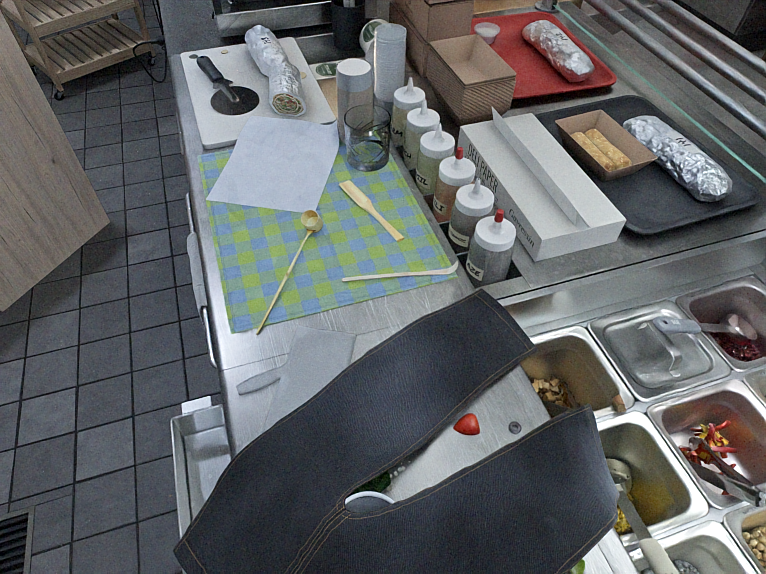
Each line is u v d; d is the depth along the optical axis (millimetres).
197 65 1233
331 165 1026
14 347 1754
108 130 2515
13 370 1699
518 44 1342
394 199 969
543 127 1035
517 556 579
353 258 876
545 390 950
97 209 2051
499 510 602
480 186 875
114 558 1362
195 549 638
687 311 928
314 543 536
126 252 2030
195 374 1700
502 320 804
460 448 675
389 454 639
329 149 1058
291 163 1029
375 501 582
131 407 1626
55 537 1392
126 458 1526
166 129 2530
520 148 957
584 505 624
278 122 1091
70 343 1766
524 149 940
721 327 937
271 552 571
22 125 1681
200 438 794
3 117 1621
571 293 859
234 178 998
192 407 763
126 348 1757
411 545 529
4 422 1590
